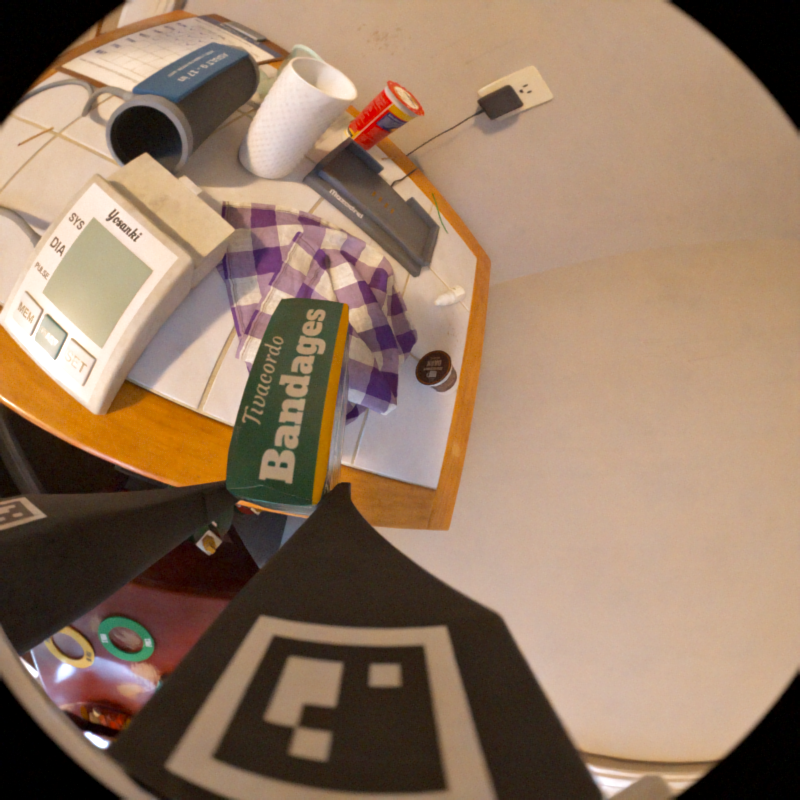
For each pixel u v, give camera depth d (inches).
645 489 11.42
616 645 8.13
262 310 8.06
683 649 4.86
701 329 10.74
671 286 12.99
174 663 5.65
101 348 3.72
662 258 13.80
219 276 7.05
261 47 5.24
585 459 15.03
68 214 2.08
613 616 9.32
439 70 8.33
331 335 3.87
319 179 9.10
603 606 10.09
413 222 13.54
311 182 8.95
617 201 12.81
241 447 2.90
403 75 9.06
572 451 15.89
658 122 5.29
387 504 11.92
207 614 7.70
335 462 4.27
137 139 3.28
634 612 8.54
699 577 6.57
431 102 10.84
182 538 2.07
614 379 15.25
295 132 5.76
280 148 6.33
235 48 2.67
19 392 2.32
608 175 11.29
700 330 10.79
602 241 16.88
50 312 2.54
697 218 9.34
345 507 2.48
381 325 10.59
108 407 4.48
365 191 11.00
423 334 14.30
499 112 9.65
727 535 6.22
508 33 4.52
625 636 8.08
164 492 2.15
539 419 18.53
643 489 11.52
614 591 10.11
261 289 8.05
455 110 11.09
